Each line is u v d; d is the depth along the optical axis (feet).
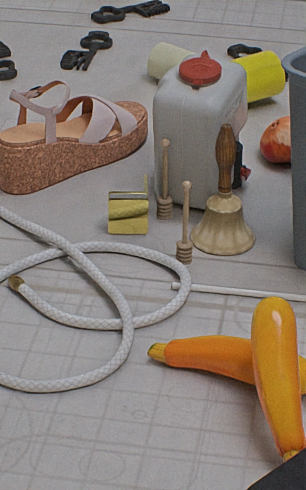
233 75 5.348
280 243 5.320
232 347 4.493
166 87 5.271
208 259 5.211
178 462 4.192
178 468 4.168
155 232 5.376
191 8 7.440
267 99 6.447
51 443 4.260
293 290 5.034
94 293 4.997
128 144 5.888
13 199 5.584
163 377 4.566
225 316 4.882
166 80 5.332
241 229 5.257
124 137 5.848
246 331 4.804
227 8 7.451
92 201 5.580
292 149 4.913
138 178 5.754
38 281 5.059
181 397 4.474
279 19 7.328
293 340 4.198
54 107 5.516
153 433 4.312
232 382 4.548
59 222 5.431
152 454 4.223
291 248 5.289
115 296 4.858
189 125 5.242
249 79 6.201
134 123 5.875
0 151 5.520
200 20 7.290
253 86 6.217
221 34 7.127
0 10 7.382
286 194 5.657
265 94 6.290
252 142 6.058
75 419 4.366
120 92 6.485
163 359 4.597
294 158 4.918
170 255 5.231
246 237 5.275
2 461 4.179
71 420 4.361
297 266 5.177
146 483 4.105
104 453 4.223
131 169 5.821
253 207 5.559
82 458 4.200
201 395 4.485
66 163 5.690
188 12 7.388
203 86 5.268
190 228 5.407
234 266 5.171
